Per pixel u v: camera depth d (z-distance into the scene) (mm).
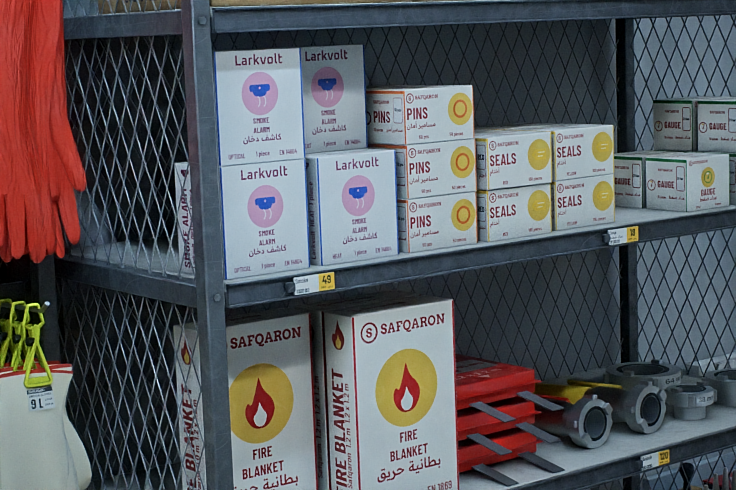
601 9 2175
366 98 2059
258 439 1994
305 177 1920
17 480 1901
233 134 1852
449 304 2079
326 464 2064
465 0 2055
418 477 2072
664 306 3008
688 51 2987
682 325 3044
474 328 2717
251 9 1829
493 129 2269
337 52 2002
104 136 2223
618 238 2229
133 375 2316
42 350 2095
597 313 2899
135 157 2287
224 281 1855
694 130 2469
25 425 1904
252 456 1990
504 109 2716
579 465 2248
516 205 2130
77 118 2063
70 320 2246
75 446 1963
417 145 2020
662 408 2427
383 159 1989
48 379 1924
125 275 1983
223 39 2360
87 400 2274
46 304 1873
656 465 2320
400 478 2054
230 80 1843
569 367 2867
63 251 1902
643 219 2284
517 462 2276
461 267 2060
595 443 2337
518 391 2265
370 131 2060
